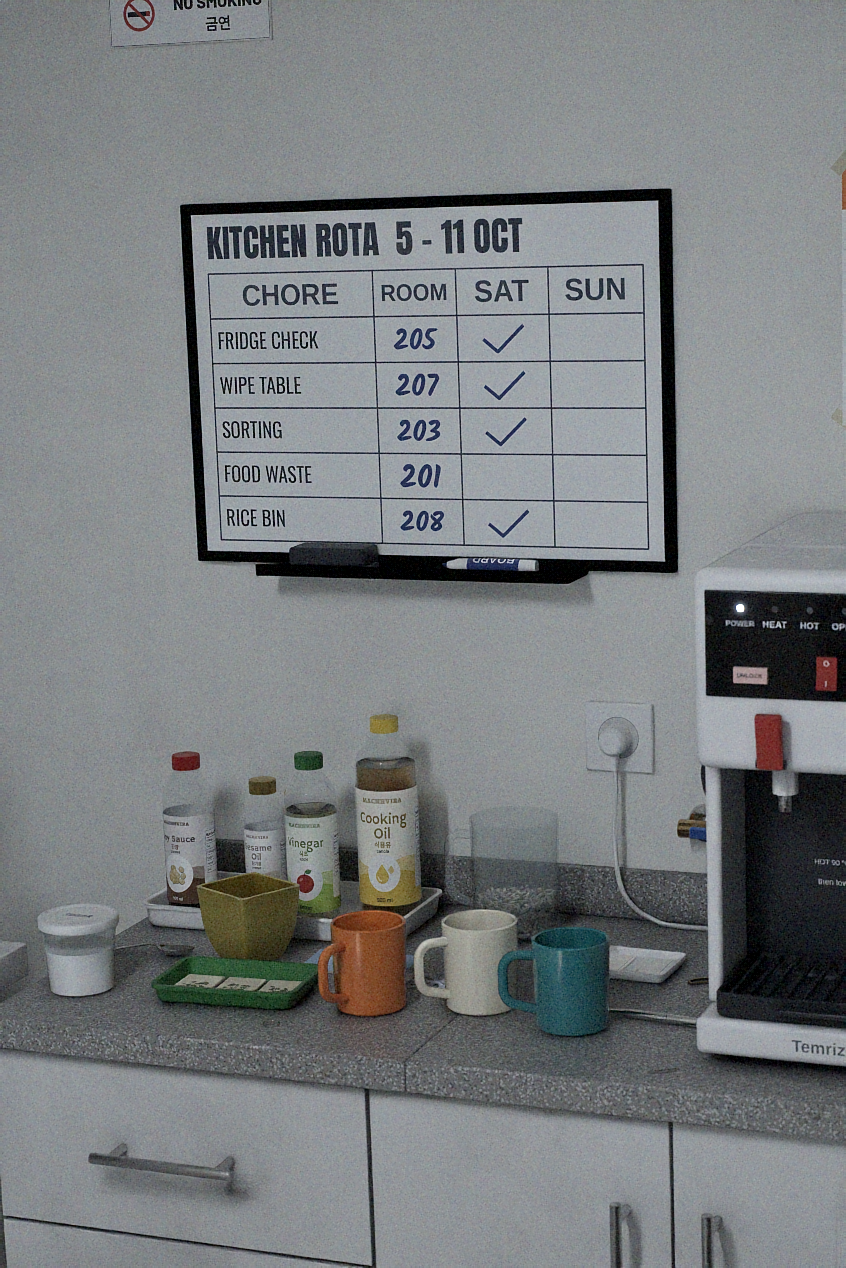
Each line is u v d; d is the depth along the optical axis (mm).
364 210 2995
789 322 2838
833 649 2397
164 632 3209
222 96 3048
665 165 2859
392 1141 2599
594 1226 2529
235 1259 2696
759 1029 2484
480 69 2921
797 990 2567
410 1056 2576
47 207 3164
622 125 2869
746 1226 2467
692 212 2857
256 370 3084
